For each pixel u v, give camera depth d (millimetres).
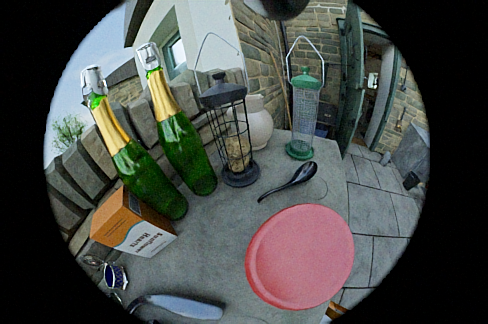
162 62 942
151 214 147
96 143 97
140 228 104
